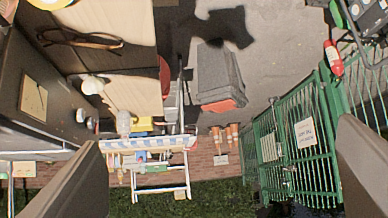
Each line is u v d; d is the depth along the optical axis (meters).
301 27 1.690
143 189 5.851
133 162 3.681
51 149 0.413
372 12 0.879
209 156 5.802
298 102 3.853
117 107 0.703
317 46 1.998
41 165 5.337
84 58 0.406
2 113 0.234
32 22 0.286
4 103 0.239
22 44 0.281
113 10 0.297
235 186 6.080
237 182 6.119
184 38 1.733
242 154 5.883
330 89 2.182
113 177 5.454
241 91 1.890
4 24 0.201
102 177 0.067
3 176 0.628
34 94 0.308
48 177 5.278
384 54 2.217
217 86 1.648
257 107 3.894
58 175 0.052
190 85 2.660
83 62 0.428
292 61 2.278
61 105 0.411
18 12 0.260
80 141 0.496
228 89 1.587
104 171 0.068
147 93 0.616
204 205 6.060
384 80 3.126
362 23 0.954
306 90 3.248
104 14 0.302
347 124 0.054
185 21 1.533
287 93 3.292
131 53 0.413
